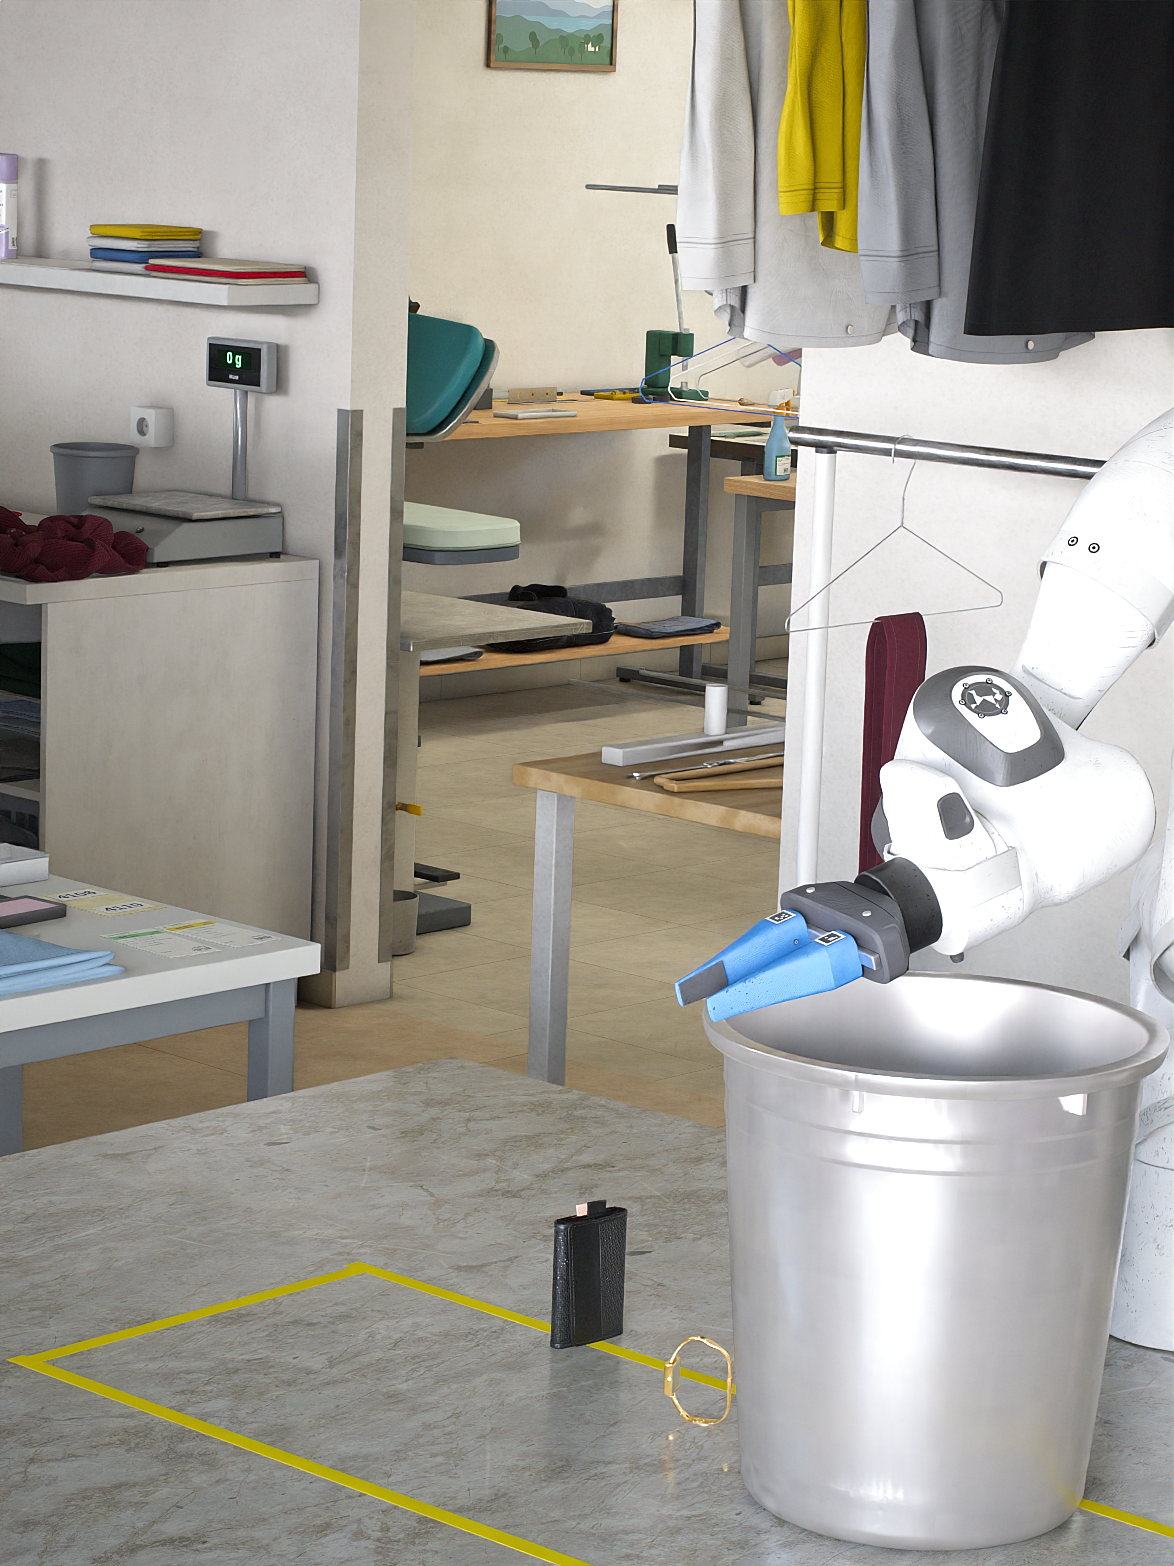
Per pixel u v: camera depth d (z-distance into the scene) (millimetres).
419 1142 3613
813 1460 2655
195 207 8047
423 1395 2929
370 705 7954
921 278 4385
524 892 9193
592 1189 3482
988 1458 2633
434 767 10775
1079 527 2806
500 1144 3616
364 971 8053
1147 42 4401
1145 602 2787
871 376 5074
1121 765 2666
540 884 5681
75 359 8358
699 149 4519
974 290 4278
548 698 12016
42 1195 3403
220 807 7791
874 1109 2574
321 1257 3256
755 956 2597
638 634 11795
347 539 7840
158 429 8137
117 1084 7359
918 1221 2585
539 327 11991
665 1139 3653
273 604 7813
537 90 11837
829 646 5170
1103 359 4822
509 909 9003
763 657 12953
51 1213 3352
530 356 11982
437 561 8345
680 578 12153
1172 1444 2882
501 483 11973
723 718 5822
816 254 4651
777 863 9636
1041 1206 2597
